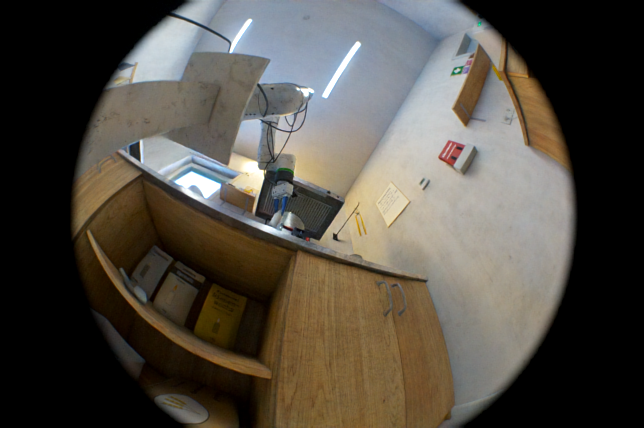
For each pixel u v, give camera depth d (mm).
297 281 370
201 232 420
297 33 977
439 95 872
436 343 323
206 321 357
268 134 688
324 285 398
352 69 1403
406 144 1339
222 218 401
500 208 347
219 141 280
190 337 187
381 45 1058
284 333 244
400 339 321
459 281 470
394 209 1225
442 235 687
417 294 537
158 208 358
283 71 1418
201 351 129
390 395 146
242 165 1930
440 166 833
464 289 422
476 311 300
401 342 311
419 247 830
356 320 341
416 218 949
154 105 69
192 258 539
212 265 548
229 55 146
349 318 339
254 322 637
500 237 321
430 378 182
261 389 174
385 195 1439
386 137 1861
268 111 368
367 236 1494
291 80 1523
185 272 452
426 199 905
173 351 213
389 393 152
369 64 1320
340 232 1813
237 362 164
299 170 2396
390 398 137
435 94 934
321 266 451
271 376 164
